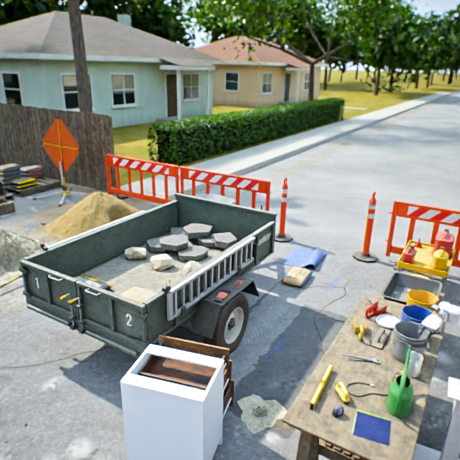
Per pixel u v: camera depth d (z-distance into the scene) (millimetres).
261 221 5564
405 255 5720
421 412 2796
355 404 2849
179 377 3235
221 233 5674
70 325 4011
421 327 2796
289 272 6226
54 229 7702
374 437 2595
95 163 9969
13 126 11135
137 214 5569
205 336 4083
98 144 9740
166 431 3008
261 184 7585
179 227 6100
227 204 5737
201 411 2854
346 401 2833
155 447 3093
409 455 2483
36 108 10470
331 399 2886
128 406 3033
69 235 7484
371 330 3657
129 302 3549
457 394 2926
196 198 5974
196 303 4244
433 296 3788
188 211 6141
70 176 10553
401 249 6739
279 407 3890
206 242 5615
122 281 4744
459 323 2858
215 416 3189
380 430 2646
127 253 5206
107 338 3849
